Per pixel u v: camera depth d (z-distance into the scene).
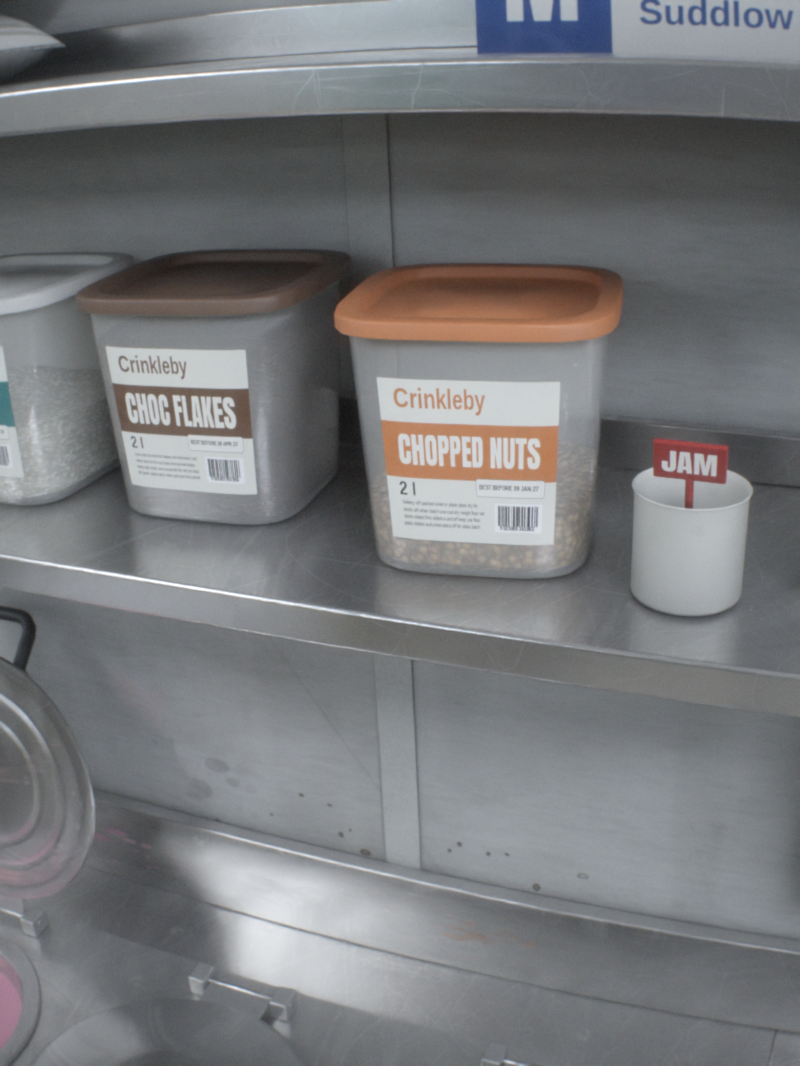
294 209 0.813
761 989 0.905
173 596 0.663
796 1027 0.908
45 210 0.894
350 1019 0.947
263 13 0.749
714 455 0.540
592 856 0.938
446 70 0.486
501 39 0.530
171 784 1.096
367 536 0.705
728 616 0.591
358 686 0.960
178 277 0.748
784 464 0.738
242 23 0.758
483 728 0.928
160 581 0.664
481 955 1.007
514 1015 0.968
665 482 0.621
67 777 0.991
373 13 0.722
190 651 1.017
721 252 0.712
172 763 1.083
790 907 0.884
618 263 0.741
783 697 0.542
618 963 0.951
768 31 0.485
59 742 0.987
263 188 0.816
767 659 0.550
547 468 0.608
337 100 0.510
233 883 1.093
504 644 0.591
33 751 1.001
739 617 0.590
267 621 0.644
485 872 0.989
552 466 0.607
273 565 0.675
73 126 0.567
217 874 1.097
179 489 0.727
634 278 0.741
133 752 1.099
